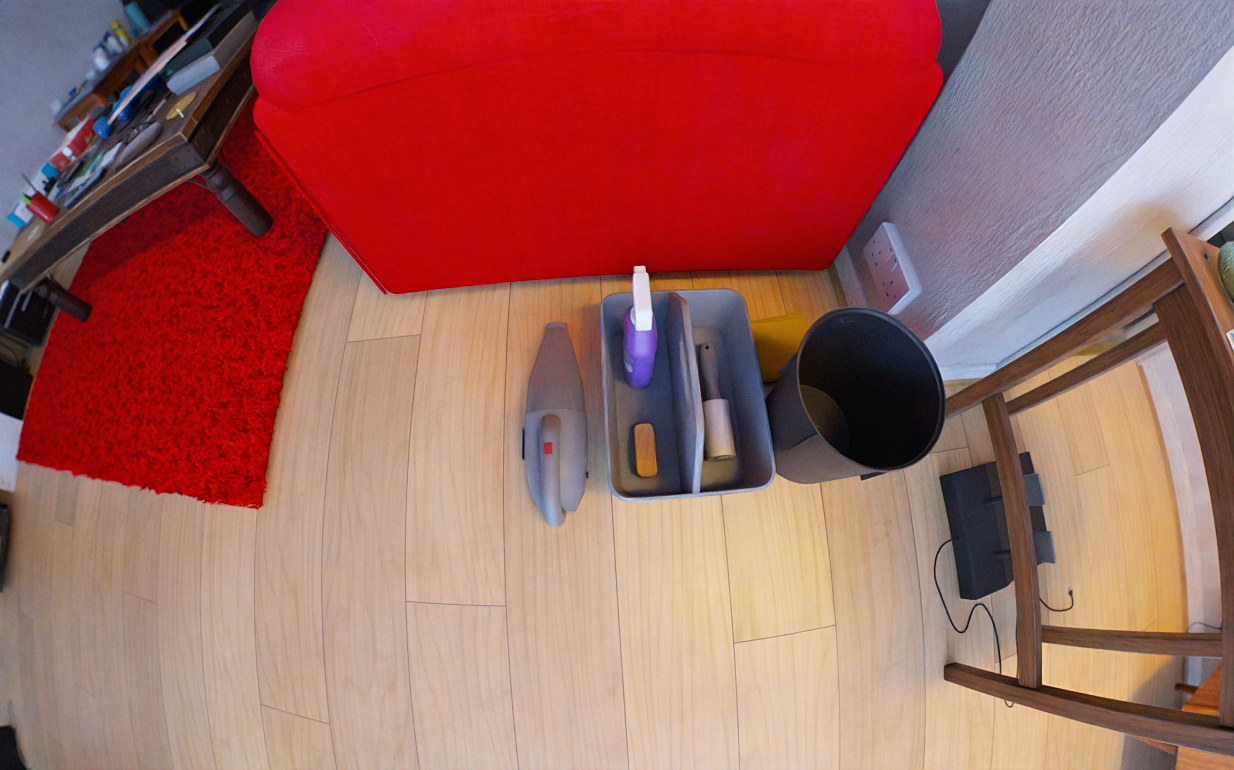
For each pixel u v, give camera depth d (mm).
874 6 330
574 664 645
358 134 449
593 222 673
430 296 892
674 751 587
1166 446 717
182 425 756
